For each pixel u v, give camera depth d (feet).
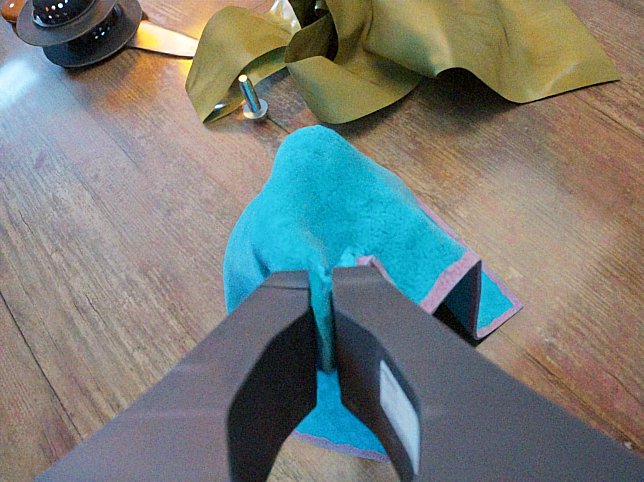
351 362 0.323
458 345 0.270
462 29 1.021
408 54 1.082
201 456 0.204
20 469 0.965
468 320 0.774
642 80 1.143
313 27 1.175
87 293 1.130
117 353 1.050
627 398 0.842
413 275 0.437
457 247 0.446
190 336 1.040
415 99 1.223
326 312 0.350
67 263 1.178
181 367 0.269
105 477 0.193
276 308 0.327
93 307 1.111
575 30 1.212
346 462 0.881
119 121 1.365
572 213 1.020
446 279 0.429
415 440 0.241
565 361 0.893
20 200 1.302
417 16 1.007
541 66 1.184
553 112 1.141
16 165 1.367
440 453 0.197
